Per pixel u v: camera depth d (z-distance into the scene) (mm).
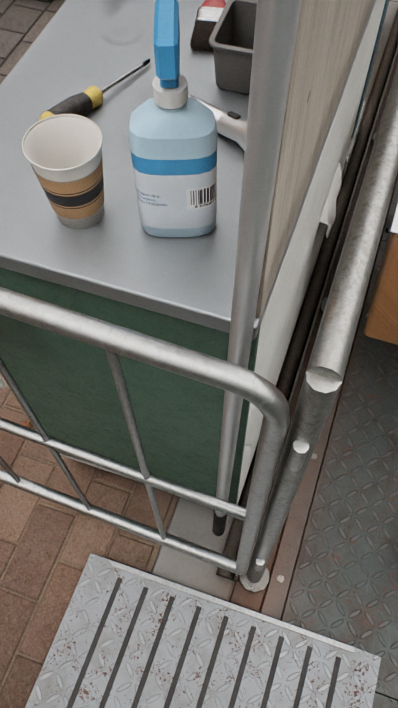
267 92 375
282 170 526
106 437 1254
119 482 1539
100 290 740
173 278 732
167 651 1342
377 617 1388
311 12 436
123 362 921
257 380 567
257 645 1349
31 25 2460
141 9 995
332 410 1639
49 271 742
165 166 658
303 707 1292
